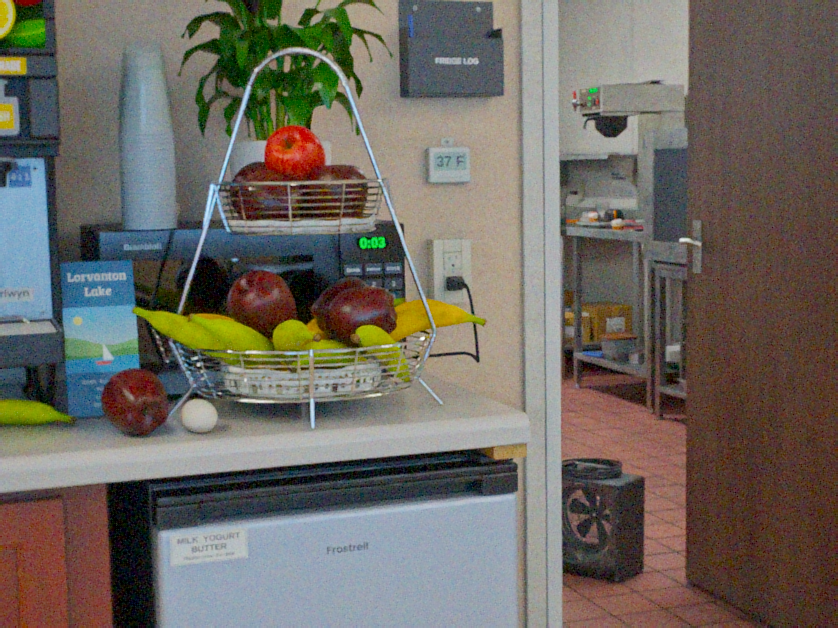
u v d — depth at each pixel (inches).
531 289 97.67
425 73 91.73
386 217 93.95
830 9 126.19
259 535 68.60
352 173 69.51
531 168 96.68
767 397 139.57
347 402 76.49
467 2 94.11
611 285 327.33
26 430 70.00
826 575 131.74
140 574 74.19
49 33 65.77
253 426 69.89
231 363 71.02
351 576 70.49
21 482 63.24
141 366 76.53
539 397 98.79
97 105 86.70
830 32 126.38
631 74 311.83
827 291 129.04
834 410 129.06
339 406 75.26
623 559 157.71
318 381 69.38
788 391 136.00
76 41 85.86
